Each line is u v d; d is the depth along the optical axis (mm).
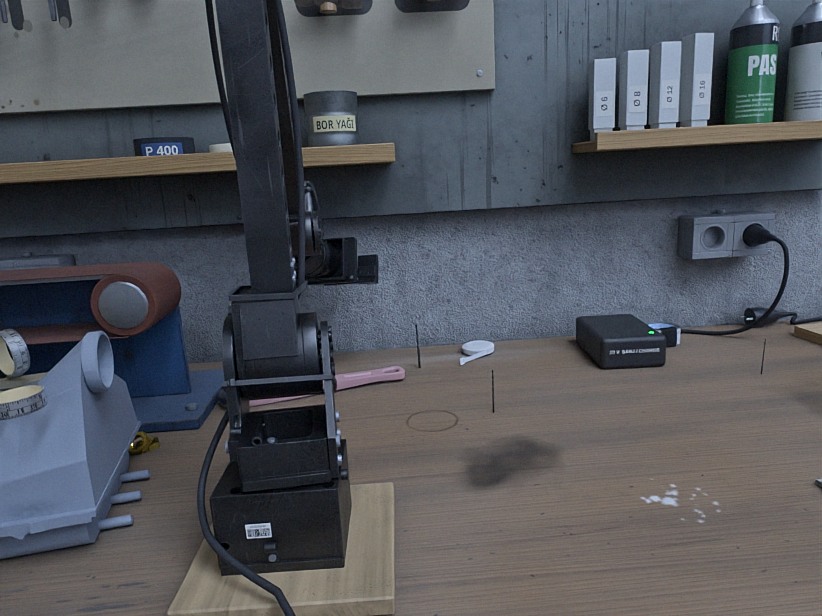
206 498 602
